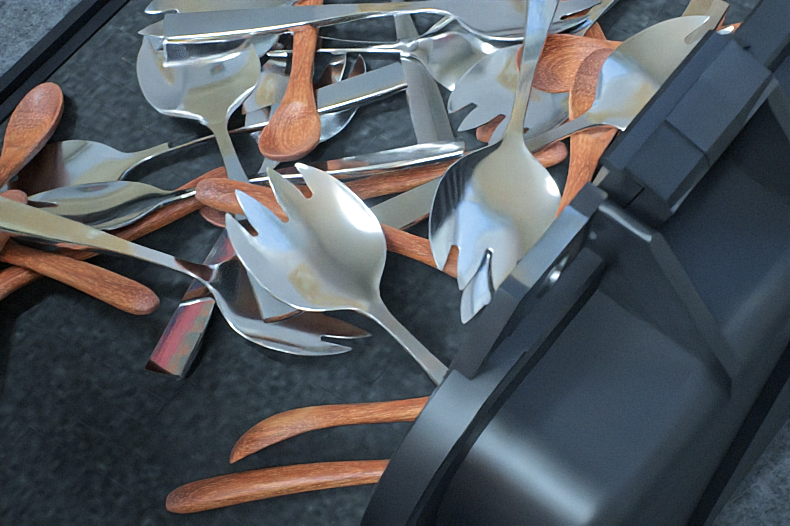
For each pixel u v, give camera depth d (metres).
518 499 0.408
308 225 0.767
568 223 0.401
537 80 0.842
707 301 0.427
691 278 0.430
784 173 0.434
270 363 0.804
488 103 0.852
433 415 0.397
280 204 0.769
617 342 0.421
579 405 0.413
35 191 0.868
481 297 0.798
